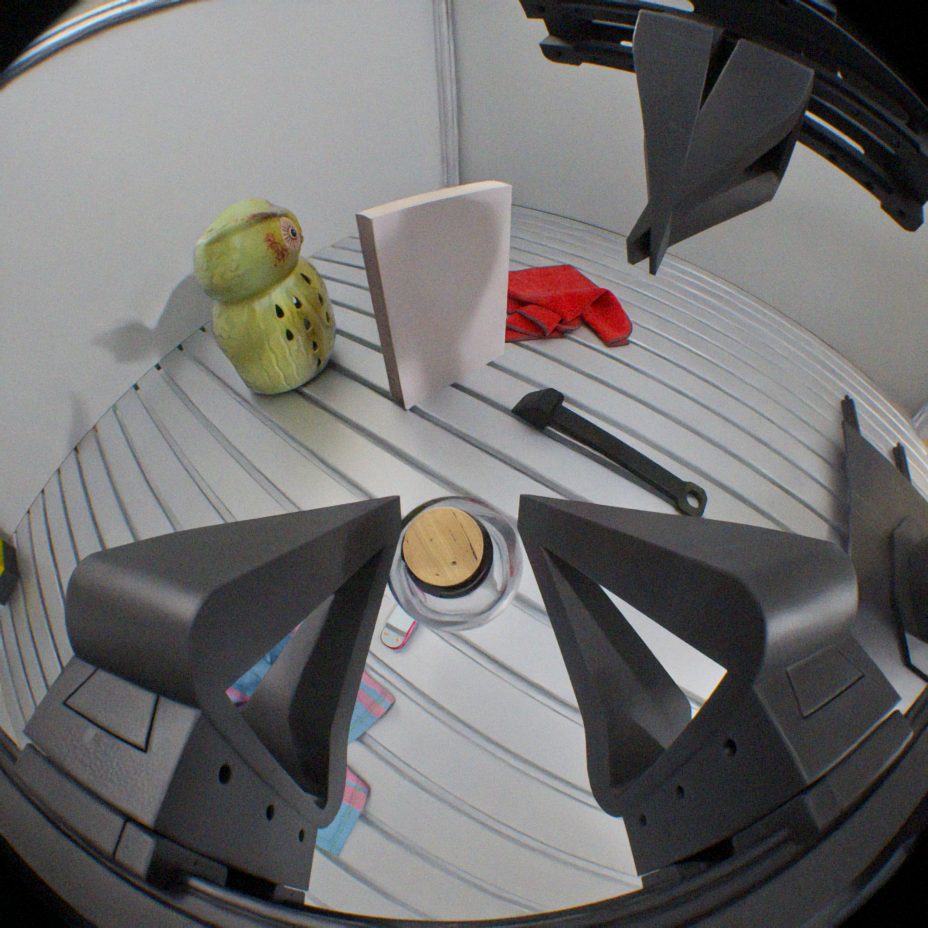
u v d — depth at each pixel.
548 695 0.227
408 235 0.231
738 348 0.418
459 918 0.116
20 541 0.276
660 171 0.053
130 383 0.425
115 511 0.306
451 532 0.072
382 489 0.312
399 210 0.212
